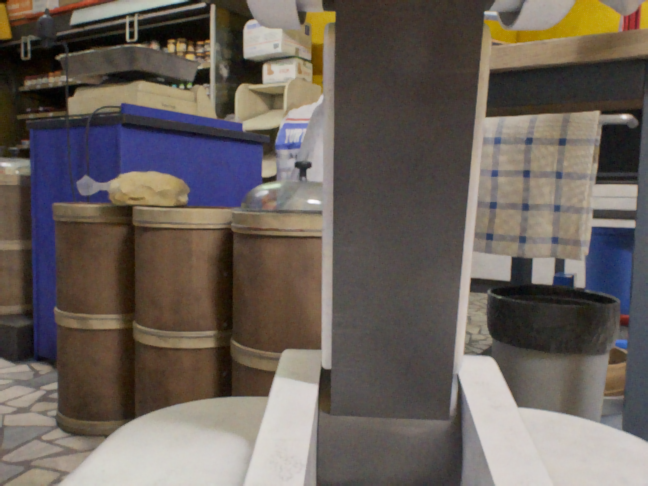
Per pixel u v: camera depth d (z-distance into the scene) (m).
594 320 0.938
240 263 1.167
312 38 4.904
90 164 1.868
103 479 0.453
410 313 0.456
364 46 0.396
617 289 2.043
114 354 1.449
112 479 0.453
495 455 0.397
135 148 1.825
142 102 1.908
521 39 5.884
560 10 0.392
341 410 0.487
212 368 1.297
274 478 0.372
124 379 1.464
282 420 0.435
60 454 1.357
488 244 0.855
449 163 0.418
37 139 2.008
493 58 0.890
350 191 0.428
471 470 0.442
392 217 0.432
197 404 0.615
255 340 1.143
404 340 0.463
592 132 0.781
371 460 0.483
